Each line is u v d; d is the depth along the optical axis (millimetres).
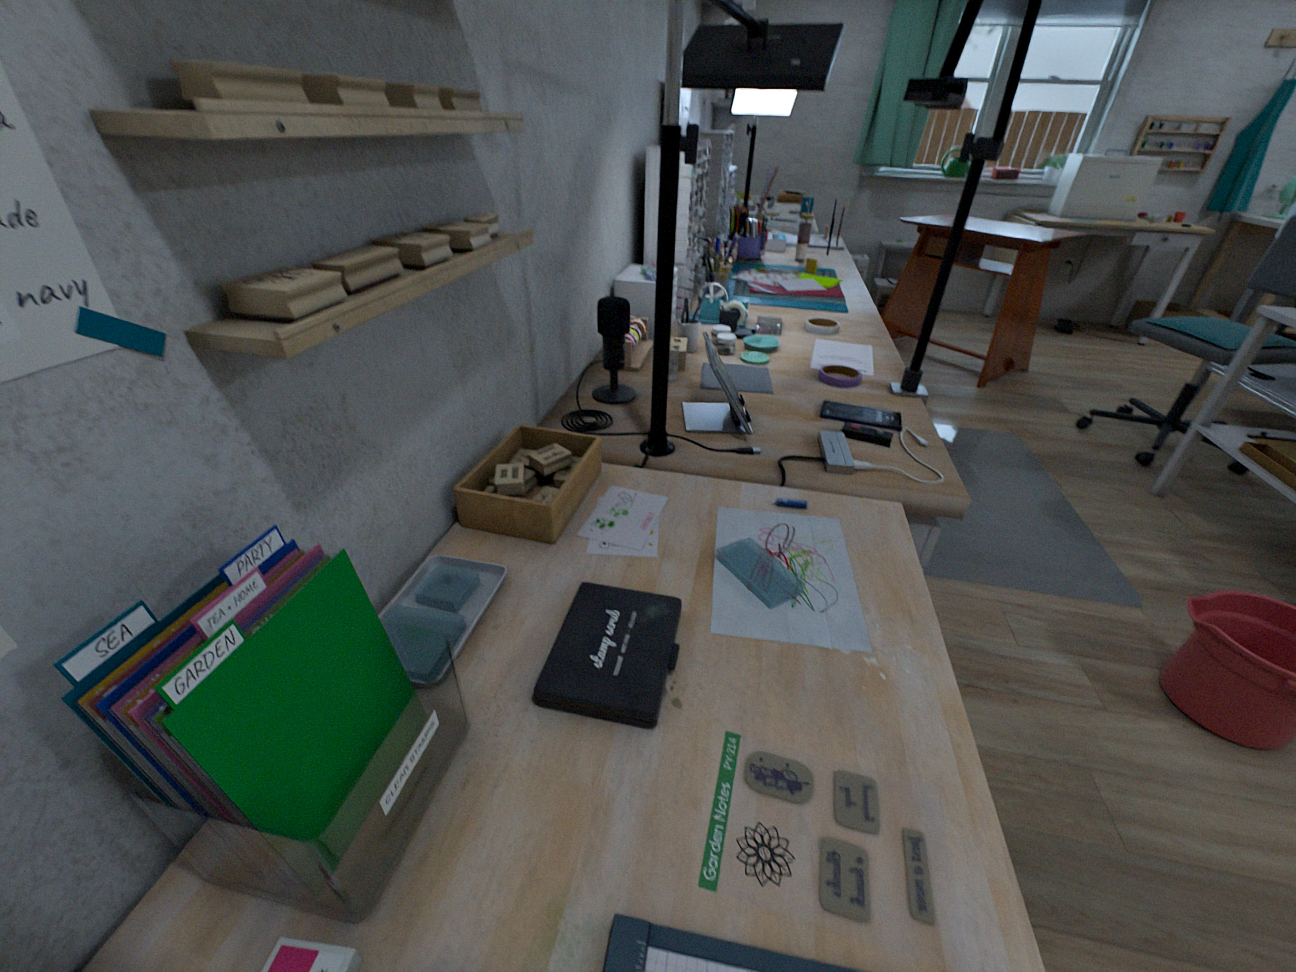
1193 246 3565
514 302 854
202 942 363
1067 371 3446
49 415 303
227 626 315
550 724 501
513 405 902
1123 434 2738
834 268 2199
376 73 506
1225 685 1319
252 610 352
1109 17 3492
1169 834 1170
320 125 362
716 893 395
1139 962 987
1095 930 1025
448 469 728
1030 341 3333
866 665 566
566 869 404
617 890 394
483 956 361
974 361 3547
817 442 984
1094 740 1347
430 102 496
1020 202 4048
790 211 3495
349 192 493
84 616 333
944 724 512
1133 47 3513
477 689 529
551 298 1001
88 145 304
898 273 4454
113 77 310
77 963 356
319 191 461
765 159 4225
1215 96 3550
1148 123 3646
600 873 403
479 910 382
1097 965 982
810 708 522
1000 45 3725
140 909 377
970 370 3412
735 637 592
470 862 406
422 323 627
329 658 388
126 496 347
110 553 342
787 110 2547
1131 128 3712
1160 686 1486
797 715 516
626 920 370
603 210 1234
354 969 348
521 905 385
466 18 630
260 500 445
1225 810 1216
